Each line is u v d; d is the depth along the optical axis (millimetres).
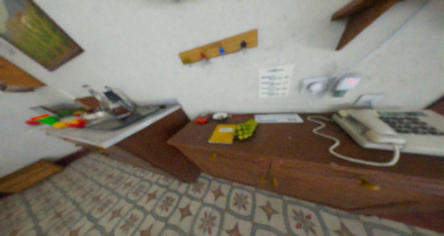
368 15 217
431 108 347
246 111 604
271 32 327
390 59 299
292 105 494
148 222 722
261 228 602
